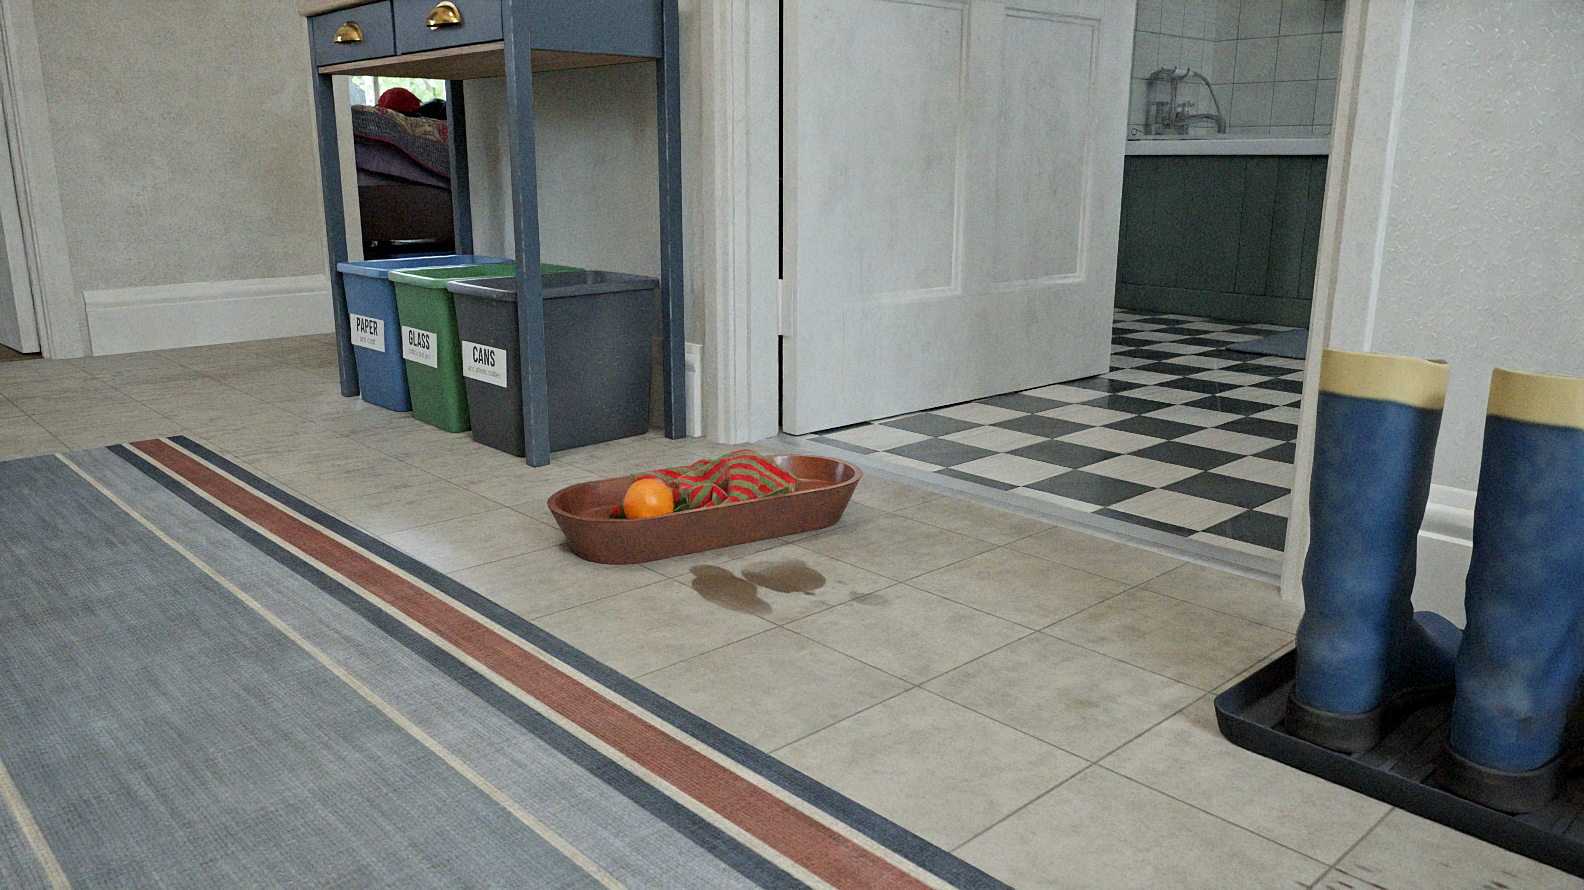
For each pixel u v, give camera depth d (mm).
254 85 3142
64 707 1073
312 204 3302
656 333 2202
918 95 2173
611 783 944
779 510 1533
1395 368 897
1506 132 1114
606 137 2220
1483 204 1139
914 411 2331
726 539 1517
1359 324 1228
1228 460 1955
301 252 3305
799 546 1531
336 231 2397
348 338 2455
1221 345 3155
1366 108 1188
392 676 1137
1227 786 948
